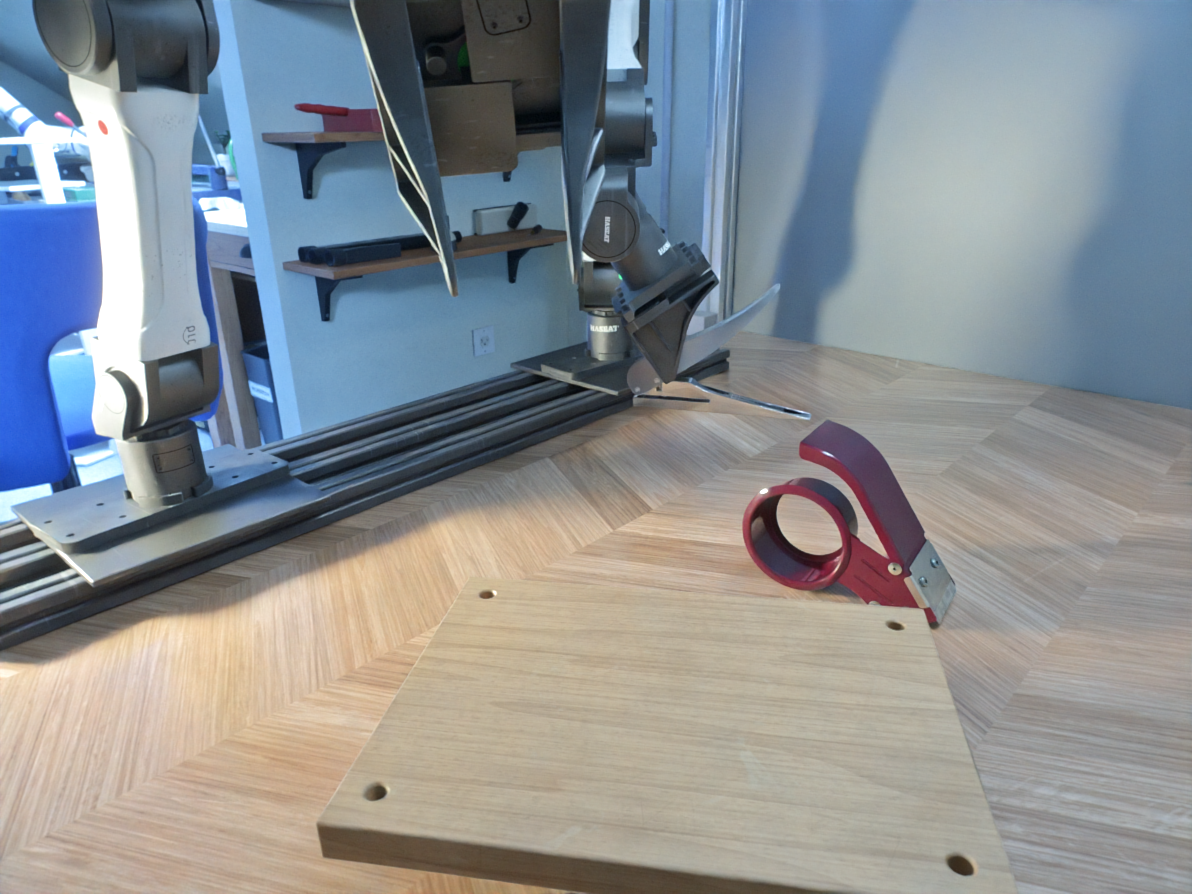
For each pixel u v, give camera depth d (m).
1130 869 0.414
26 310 1.527
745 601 0.535
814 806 0.376
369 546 0.732
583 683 0.461
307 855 0.427
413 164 0.356
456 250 2.153
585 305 1.100
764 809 0.375
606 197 0.690
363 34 0.333
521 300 2.649
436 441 0.934
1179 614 0.619
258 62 1.862
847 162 1.228
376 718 0.523
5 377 1.547
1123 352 1.062
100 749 0.502
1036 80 1.040
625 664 0.476
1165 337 1.028
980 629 0.603
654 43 2.304
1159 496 0.805
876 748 0.409
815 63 1.218
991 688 0.542
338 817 0.378
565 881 0.361
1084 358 1.093
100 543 0.665
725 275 1.409
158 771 0.484
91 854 0.431
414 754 0.414
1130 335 1.051
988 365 1.177
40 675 0.570
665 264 0.789
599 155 0.413
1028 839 0.431
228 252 2.555
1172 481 0.837
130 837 0.440
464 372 2.540
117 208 0.600
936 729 0.421
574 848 0.358
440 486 0.849
